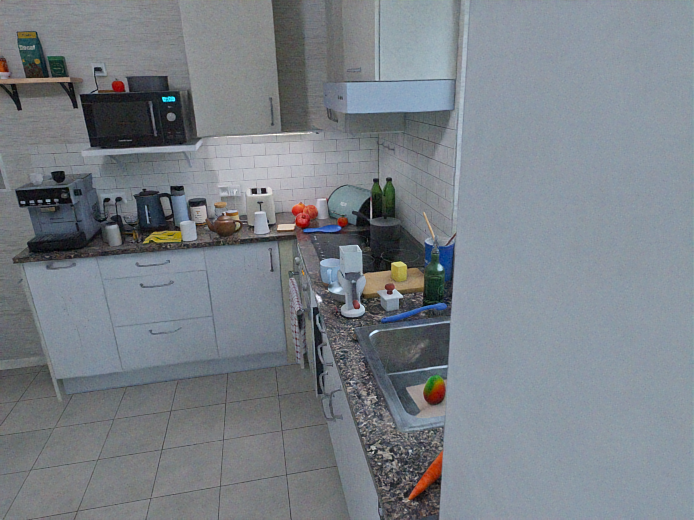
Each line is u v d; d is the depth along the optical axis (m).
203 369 2.906
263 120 2.532
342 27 2.257
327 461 2.240
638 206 0.165
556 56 0.201
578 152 0.193
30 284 2.462
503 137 0.250
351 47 2.109
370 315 1.688
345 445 1.702
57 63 2.421
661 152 0.154
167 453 2.316
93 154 2.371
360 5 1.883
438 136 2.048
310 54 2.772
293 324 2.315
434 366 1.665
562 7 0.195
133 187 2.825
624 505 0.186
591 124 0.184
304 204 2.926
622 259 0.175
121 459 2.286
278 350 2.890
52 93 2.581
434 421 1.155
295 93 2.830
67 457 2.308
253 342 2.837
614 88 0.171
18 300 2.928
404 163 2.547
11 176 2.682
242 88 2.457
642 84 0.159
